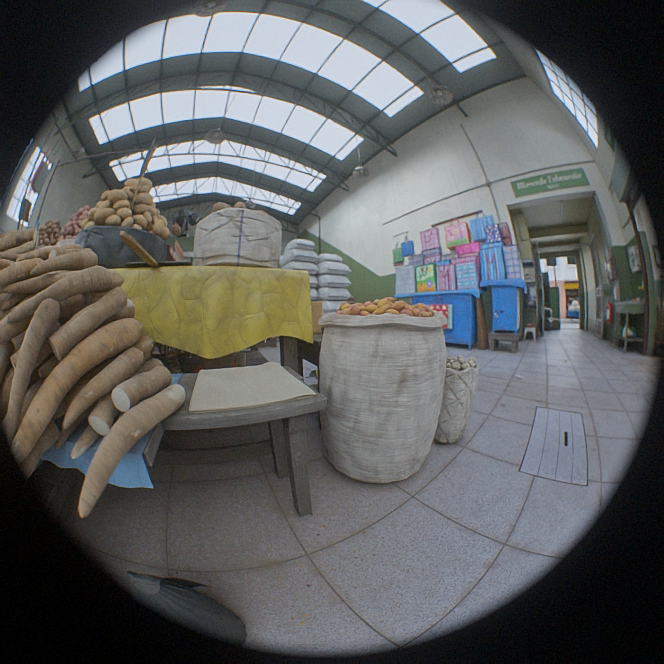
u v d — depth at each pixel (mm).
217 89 2243
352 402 541
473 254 2714
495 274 2268
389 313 516
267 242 747
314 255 3606
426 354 493
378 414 507
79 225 567
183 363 1112
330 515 411
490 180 2790
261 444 605
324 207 9793
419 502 411
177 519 263
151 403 208
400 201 5415
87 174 2239
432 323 498
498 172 2531
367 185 6698
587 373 641
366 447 523
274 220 771
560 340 2095
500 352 2199
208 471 546
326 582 158
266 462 675
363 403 524
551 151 1059
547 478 209
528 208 2368
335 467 605
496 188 2724
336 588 137
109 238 443
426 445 526
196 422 282
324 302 3593
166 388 280
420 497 433
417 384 487
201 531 257
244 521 350
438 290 3119
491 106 1738
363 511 419
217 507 379
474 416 869
